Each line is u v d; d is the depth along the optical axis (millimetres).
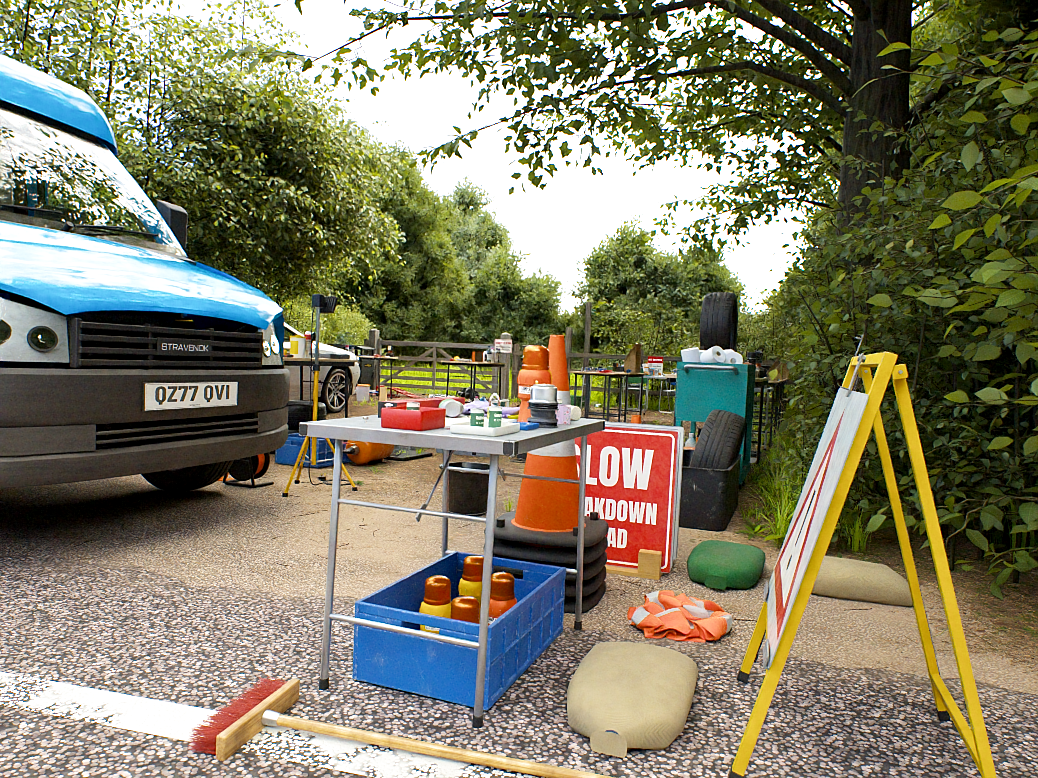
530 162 8926
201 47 13192
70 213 4115
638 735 1649
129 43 11687
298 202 14108
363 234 16350
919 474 1445
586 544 2572
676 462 3058
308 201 13559
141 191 4513
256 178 13624
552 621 2270
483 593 1748
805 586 1490
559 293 32803
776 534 3638
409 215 29865
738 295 30631
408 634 1824
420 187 31841
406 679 1900
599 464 3160
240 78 13721
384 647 1922
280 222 13436
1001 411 3186
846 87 6849
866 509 3628
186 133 12343
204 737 1581
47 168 4860
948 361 3950
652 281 30273
